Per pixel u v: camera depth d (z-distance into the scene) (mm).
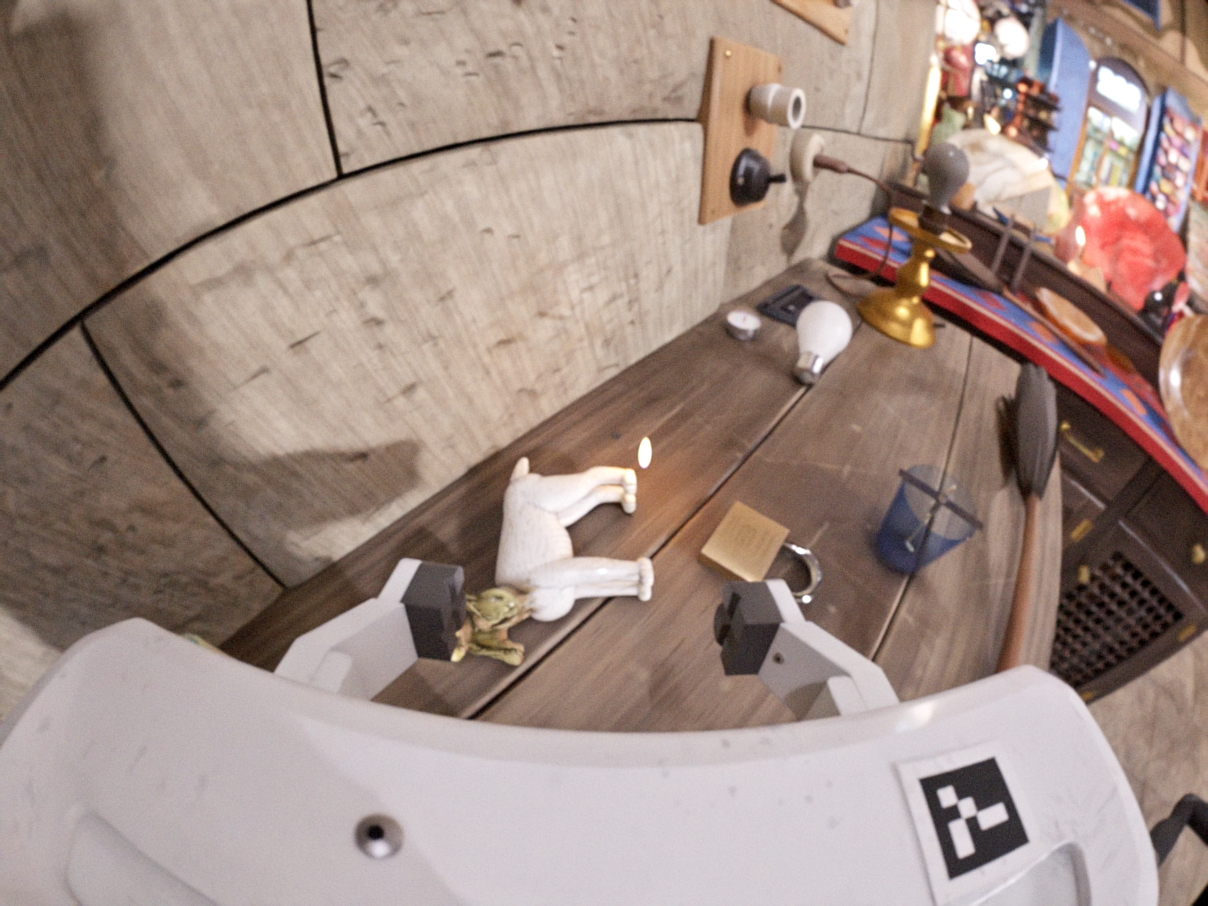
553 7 168
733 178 358
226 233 137
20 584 89
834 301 533
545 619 235
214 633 211
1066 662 670
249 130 117
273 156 132
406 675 220
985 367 441
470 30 153
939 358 447
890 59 524
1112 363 461
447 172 197
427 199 197
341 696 53
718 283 469
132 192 91
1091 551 511
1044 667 181
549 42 184
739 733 52
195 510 181
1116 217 424
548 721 205
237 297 152
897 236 743
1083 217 481
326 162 154
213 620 208
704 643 235
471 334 266
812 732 51
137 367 127
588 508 293
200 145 104
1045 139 1786
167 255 137
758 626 85
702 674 222
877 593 247
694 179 339
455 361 268
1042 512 276
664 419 366
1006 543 260
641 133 274
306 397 205
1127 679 430
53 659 109
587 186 267
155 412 143
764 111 305
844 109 495
